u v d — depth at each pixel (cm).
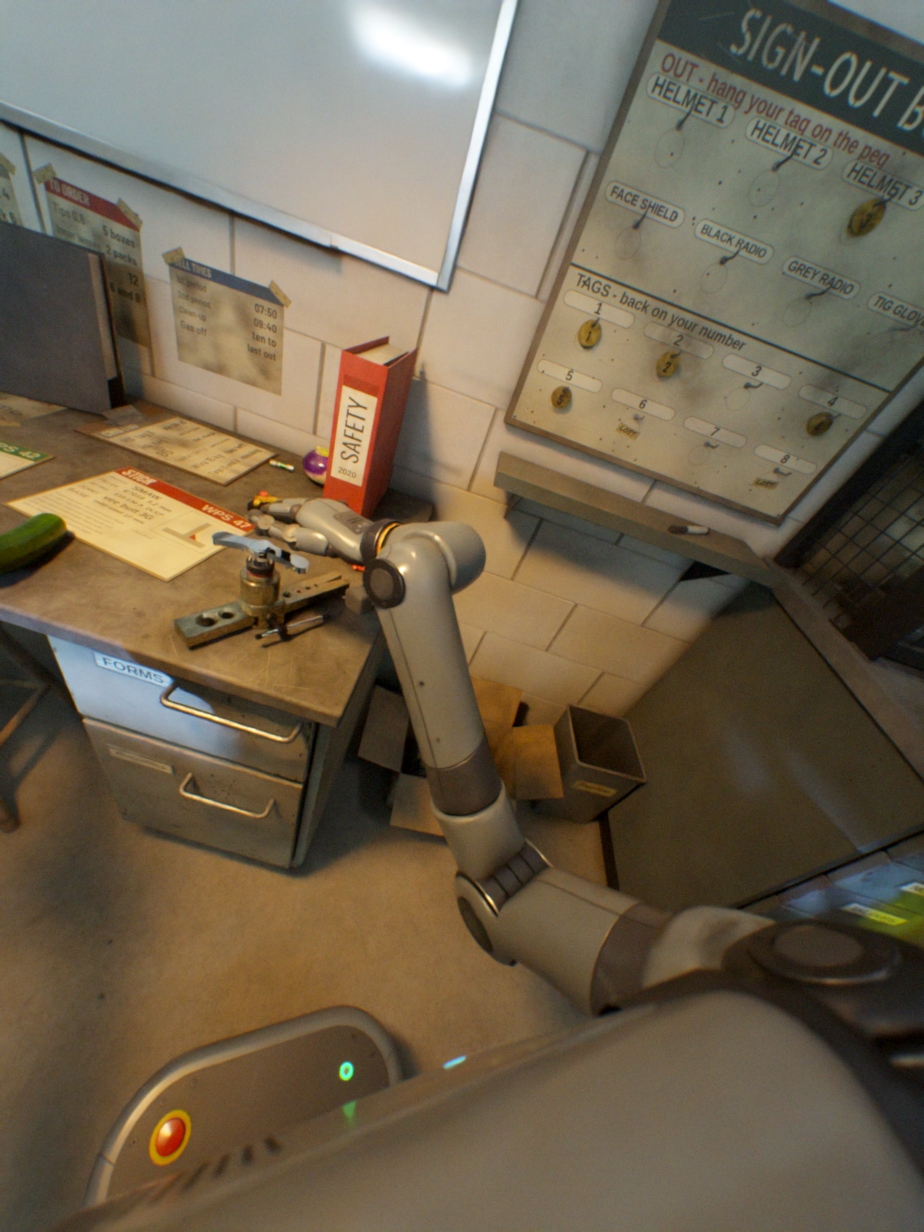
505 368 89.9
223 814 82.9
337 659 61.1
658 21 59.1
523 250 78.1
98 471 77.4
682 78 61.6
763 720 91.4
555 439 93.9
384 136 71.3
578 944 29.4
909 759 62.8
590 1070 11.0
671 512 102.4
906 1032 15.2
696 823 99.6
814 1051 11.7
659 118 64.2
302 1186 8.7
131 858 98.6
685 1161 9.2
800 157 64.3
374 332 89.7
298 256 83.9
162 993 84.3
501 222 76.3
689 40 59.6
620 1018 13.8
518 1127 9.6
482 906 39.0
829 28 57.2
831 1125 10.3
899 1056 14.8
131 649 52.9
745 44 59.0
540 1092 10.4
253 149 74.8
